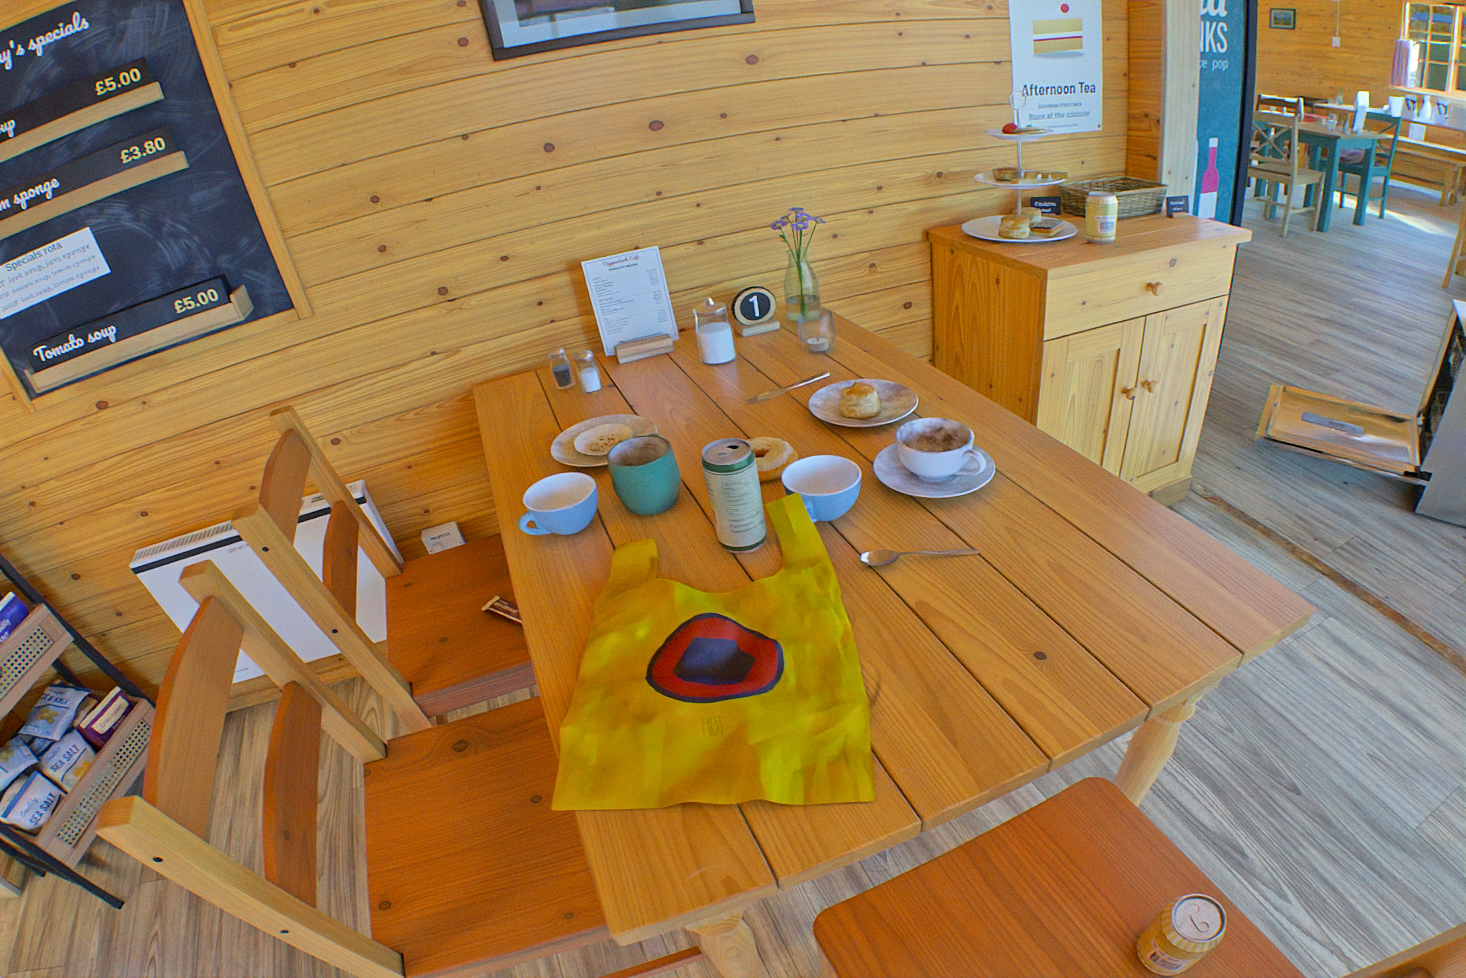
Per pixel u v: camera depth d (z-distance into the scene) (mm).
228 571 1422
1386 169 4031
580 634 786
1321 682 1303
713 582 832
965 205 1644
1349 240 3854
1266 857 1023
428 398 1481
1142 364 1563
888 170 1535
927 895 733
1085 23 1461
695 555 879
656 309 1424
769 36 1295
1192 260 1445
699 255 1510
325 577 1064
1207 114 1805
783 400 1195
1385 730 1159
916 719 625
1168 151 1566
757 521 841
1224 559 723
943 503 895
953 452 869
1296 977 541
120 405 1246
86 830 1189
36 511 1275
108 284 1115
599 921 759
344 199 1214
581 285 1463
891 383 1160
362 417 1451
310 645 1591
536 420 1266
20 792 1122
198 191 1098
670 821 571
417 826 897
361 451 1489
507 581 1347
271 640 851
